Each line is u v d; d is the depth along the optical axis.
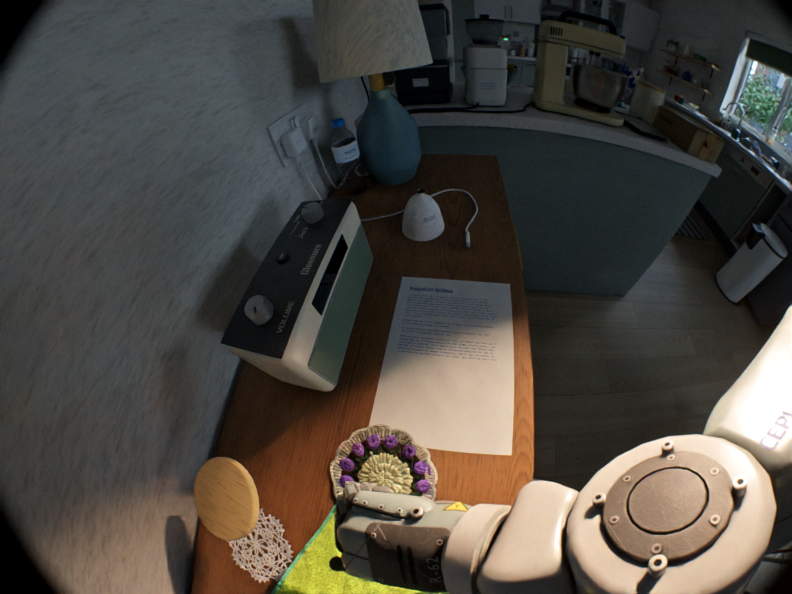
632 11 1.366
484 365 0.294
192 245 0.245
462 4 1.979
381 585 0.143
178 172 0.206
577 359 1.029
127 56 0.087
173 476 0.180
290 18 0.293
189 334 0.245
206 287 0.273
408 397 0.282
